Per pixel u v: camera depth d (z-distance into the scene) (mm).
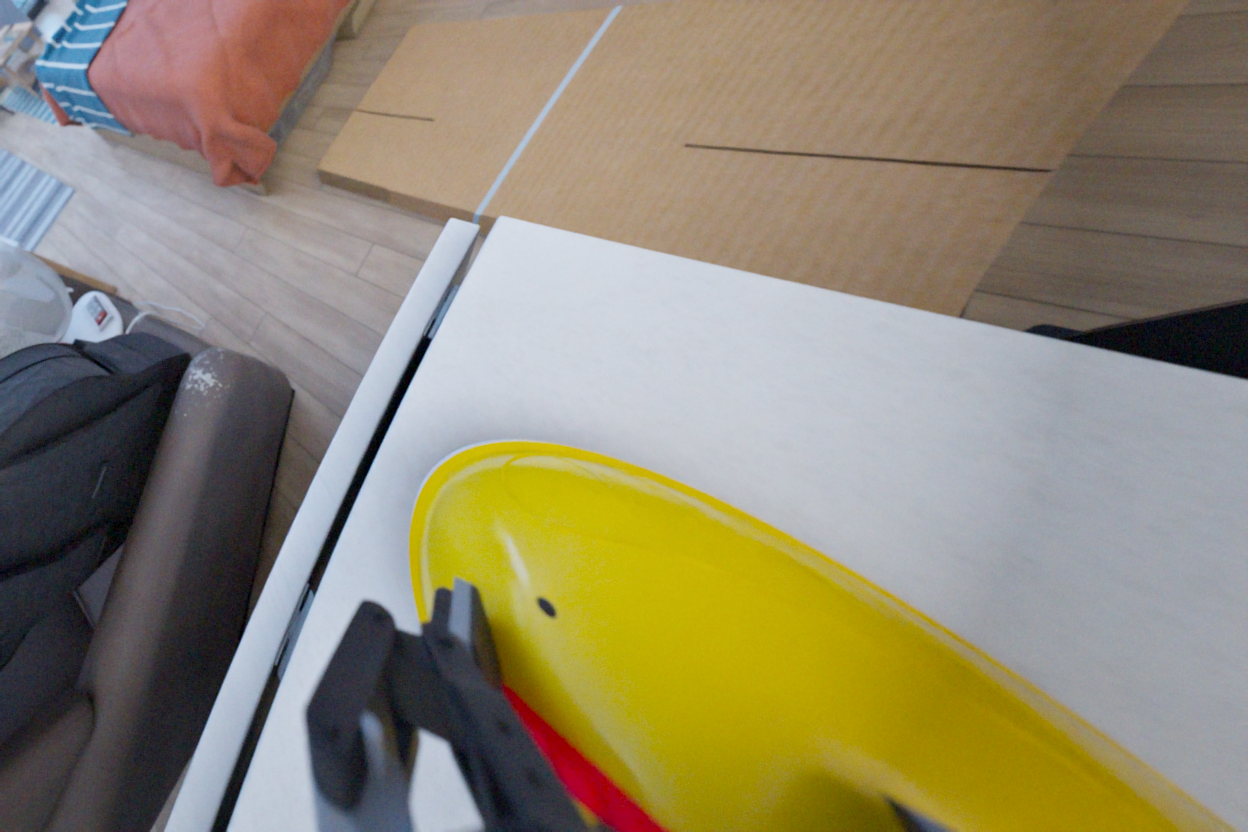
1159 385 189
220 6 1041
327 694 107
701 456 219
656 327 246
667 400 231
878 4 727
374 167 1051
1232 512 176
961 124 625
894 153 636
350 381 915
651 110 795
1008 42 647
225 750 286
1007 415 195
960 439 196
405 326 338
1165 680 169
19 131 3242
